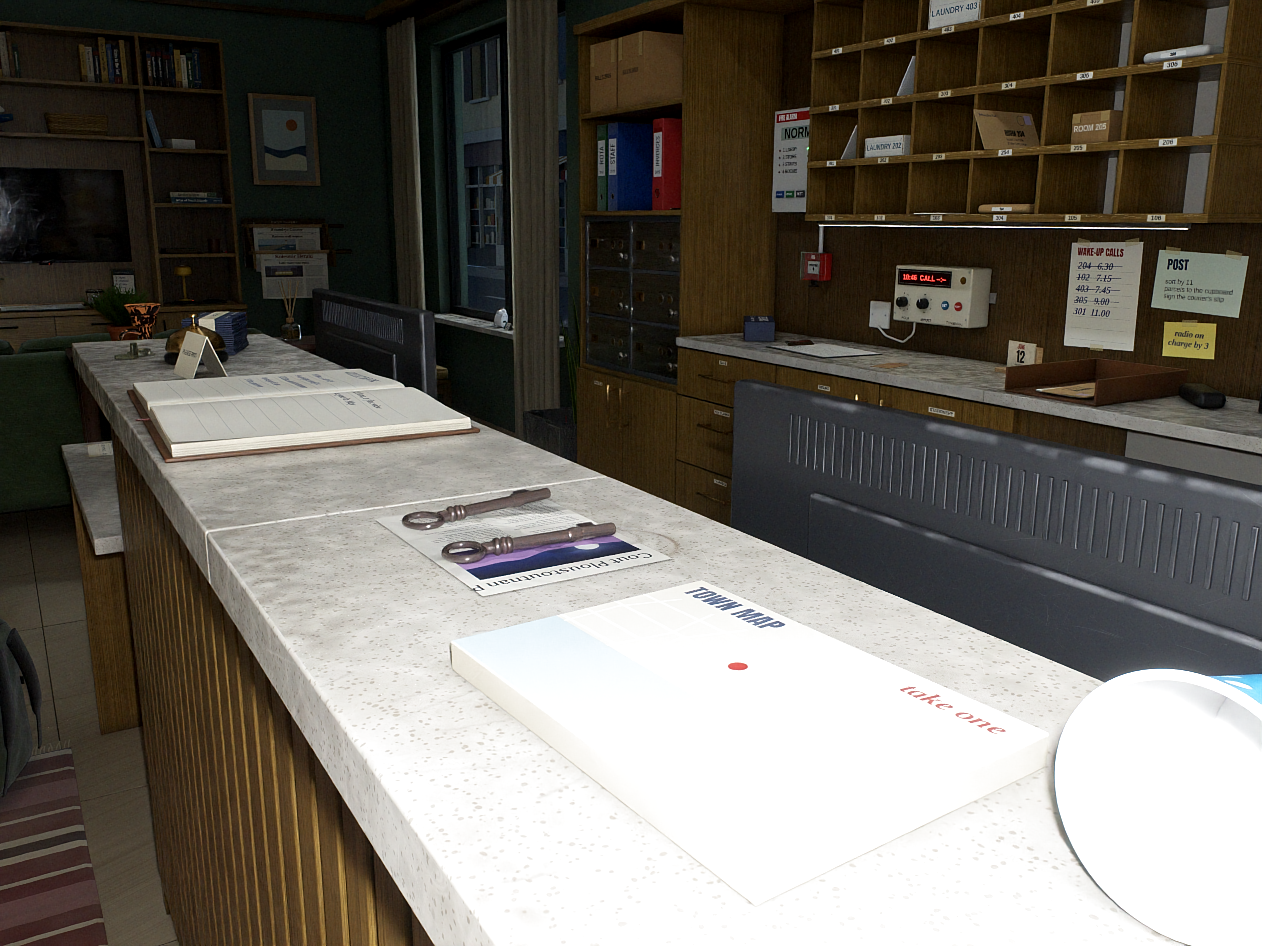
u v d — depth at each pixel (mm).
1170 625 506
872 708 417
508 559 640
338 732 441
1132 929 310
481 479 841
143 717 1881
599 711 414
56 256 6428
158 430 997
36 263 6448
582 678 444
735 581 606
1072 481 551
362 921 629
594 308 4267
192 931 1545
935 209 2990
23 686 2996
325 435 960
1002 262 3000
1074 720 326
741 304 3821
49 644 3293
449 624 540
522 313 5320
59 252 6432
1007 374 2536
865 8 2994
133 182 6633
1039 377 2599
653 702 422
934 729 400
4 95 6199
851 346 3443
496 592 584
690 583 560
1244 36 2169
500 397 6196
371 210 7465
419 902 367
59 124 6189
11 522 4604
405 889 380
